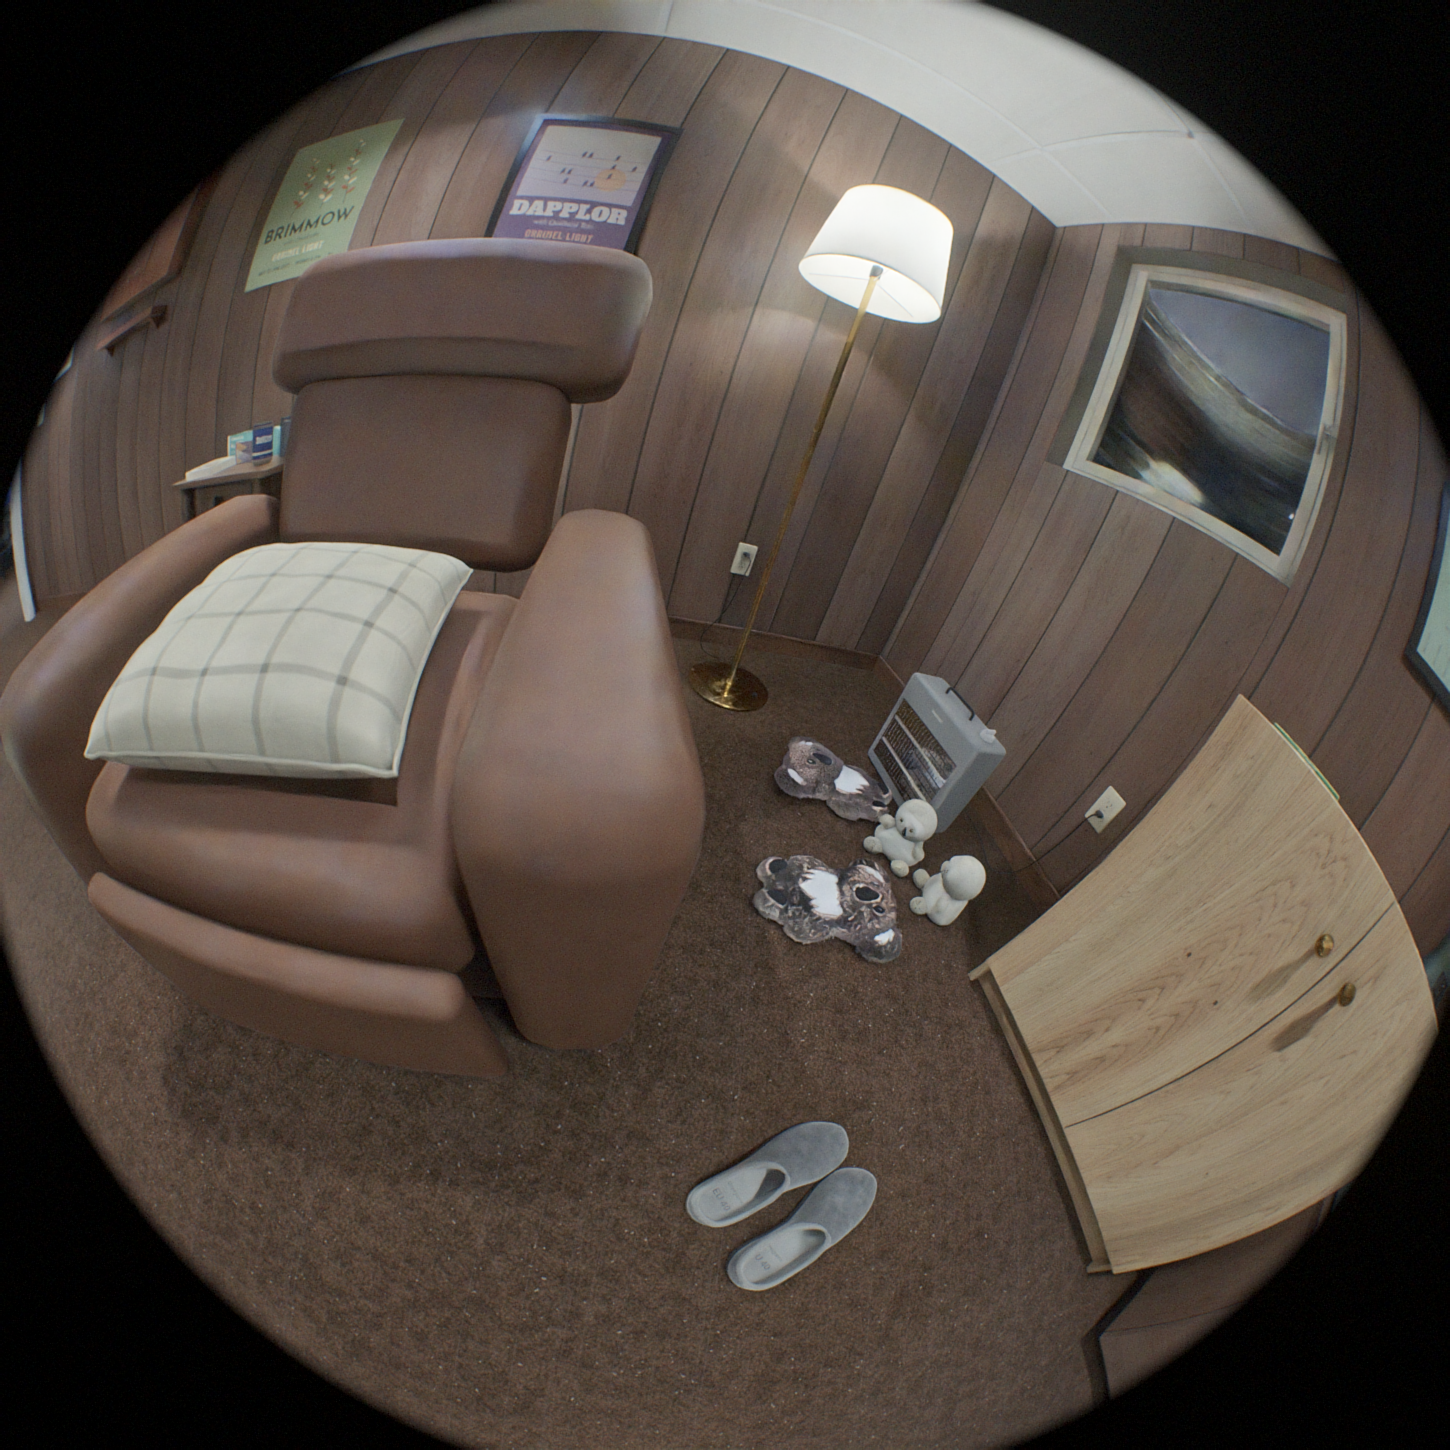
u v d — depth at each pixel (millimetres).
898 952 824
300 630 242
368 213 399
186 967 168
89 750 102
